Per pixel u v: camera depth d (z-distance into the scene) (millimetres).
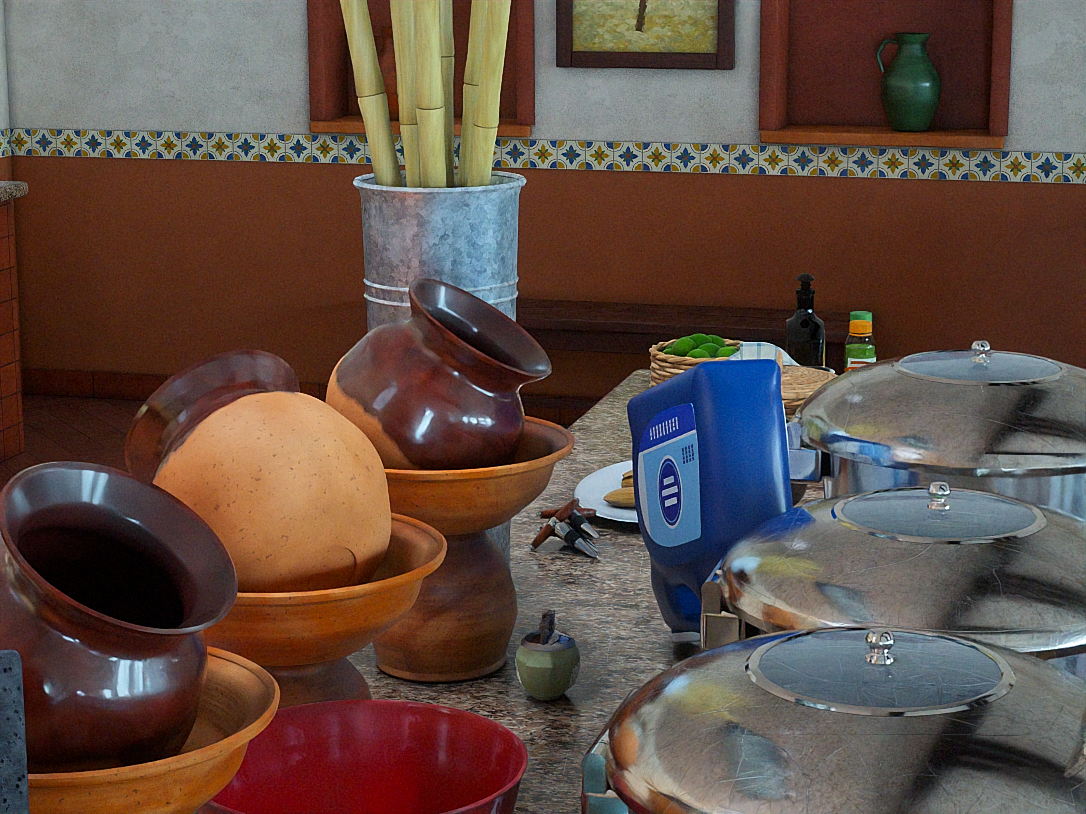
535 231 7758
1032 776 1575
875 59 7545
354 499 2003
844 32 7554
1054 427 2452
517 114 7667
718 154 7528
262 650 1975
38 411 8112
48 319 8330
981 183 7319
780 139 7415
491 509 2401
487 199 2618
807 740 1602
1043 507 2202
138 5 7975
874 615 1997
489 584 2471
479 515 2402
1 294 7290
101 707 1564
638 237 7665
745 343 3696
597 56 7531
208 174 8038
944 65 7488
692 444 2404
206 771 1595
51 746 1562
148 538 1681
